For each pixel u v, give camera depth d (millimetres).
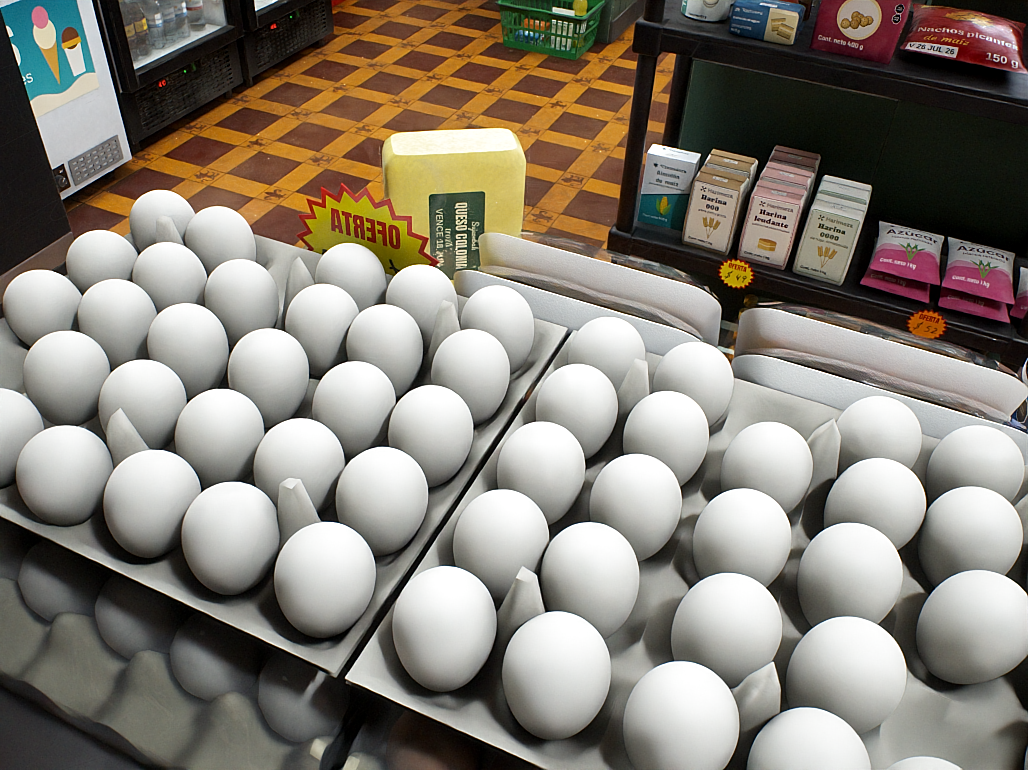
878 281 1771
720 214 1810
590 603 360
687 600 359
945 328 1729
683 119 2122
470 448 456
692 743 307
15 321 487
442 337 485
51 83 2730
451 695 370
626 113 3716
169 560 397
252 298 503
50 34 2671
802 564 386
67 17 2708
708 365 455
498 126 3574
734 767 333
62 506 397
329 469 407
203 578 379
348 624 369
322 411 438
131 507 381
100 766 407
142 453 394
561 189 3198
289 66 3970
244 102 3665
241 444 420
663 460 428
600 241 2941
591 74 4023
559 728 331
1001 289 1684
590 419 438
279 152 3338
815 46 1553
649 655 373
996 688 363
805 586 381
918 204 2000
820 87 1936
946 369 496
